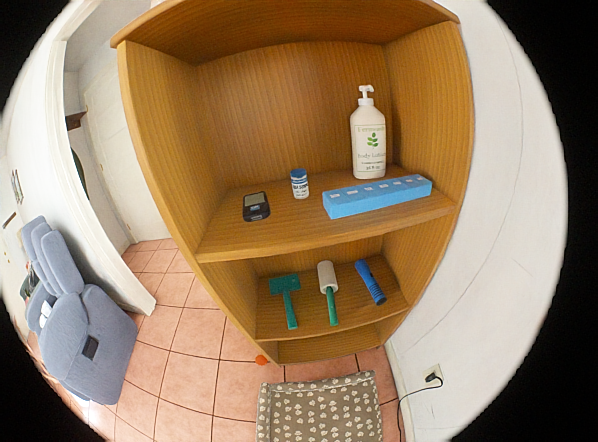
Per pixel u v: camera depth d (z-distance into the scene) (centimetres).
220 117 38.5
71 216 52.4
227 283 35.7
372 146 33.4
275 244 24.8
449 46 10.9
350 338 63.1
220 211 36.8
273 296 55.0
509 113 7.1
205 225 31.7
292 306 48.4
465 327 18.0
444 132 21.8
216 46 24.6
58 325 20.5
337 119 39.2
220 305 31.8
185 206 25.9
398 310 39.3
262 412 37.7
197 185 30.9
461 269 24.1
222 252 25.3
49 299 37.8
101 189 147.7
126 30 8.6
